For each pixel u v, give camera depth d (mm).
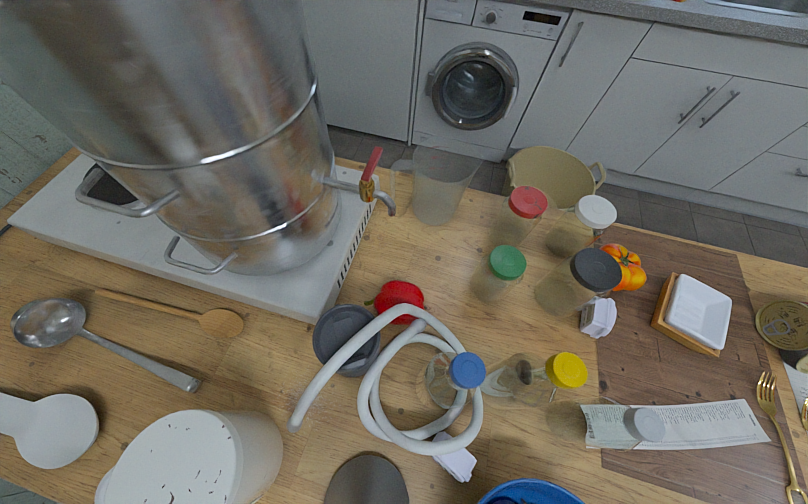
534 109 1543
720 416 477
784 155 1395
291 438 451
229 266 443
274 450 410
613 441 457
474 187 1824
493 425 465
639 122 1451
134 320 531
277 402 474
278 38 241
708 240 1676
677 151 1516
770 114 1275
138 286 562
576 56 1297
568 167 1639
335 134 2021
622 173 1779
